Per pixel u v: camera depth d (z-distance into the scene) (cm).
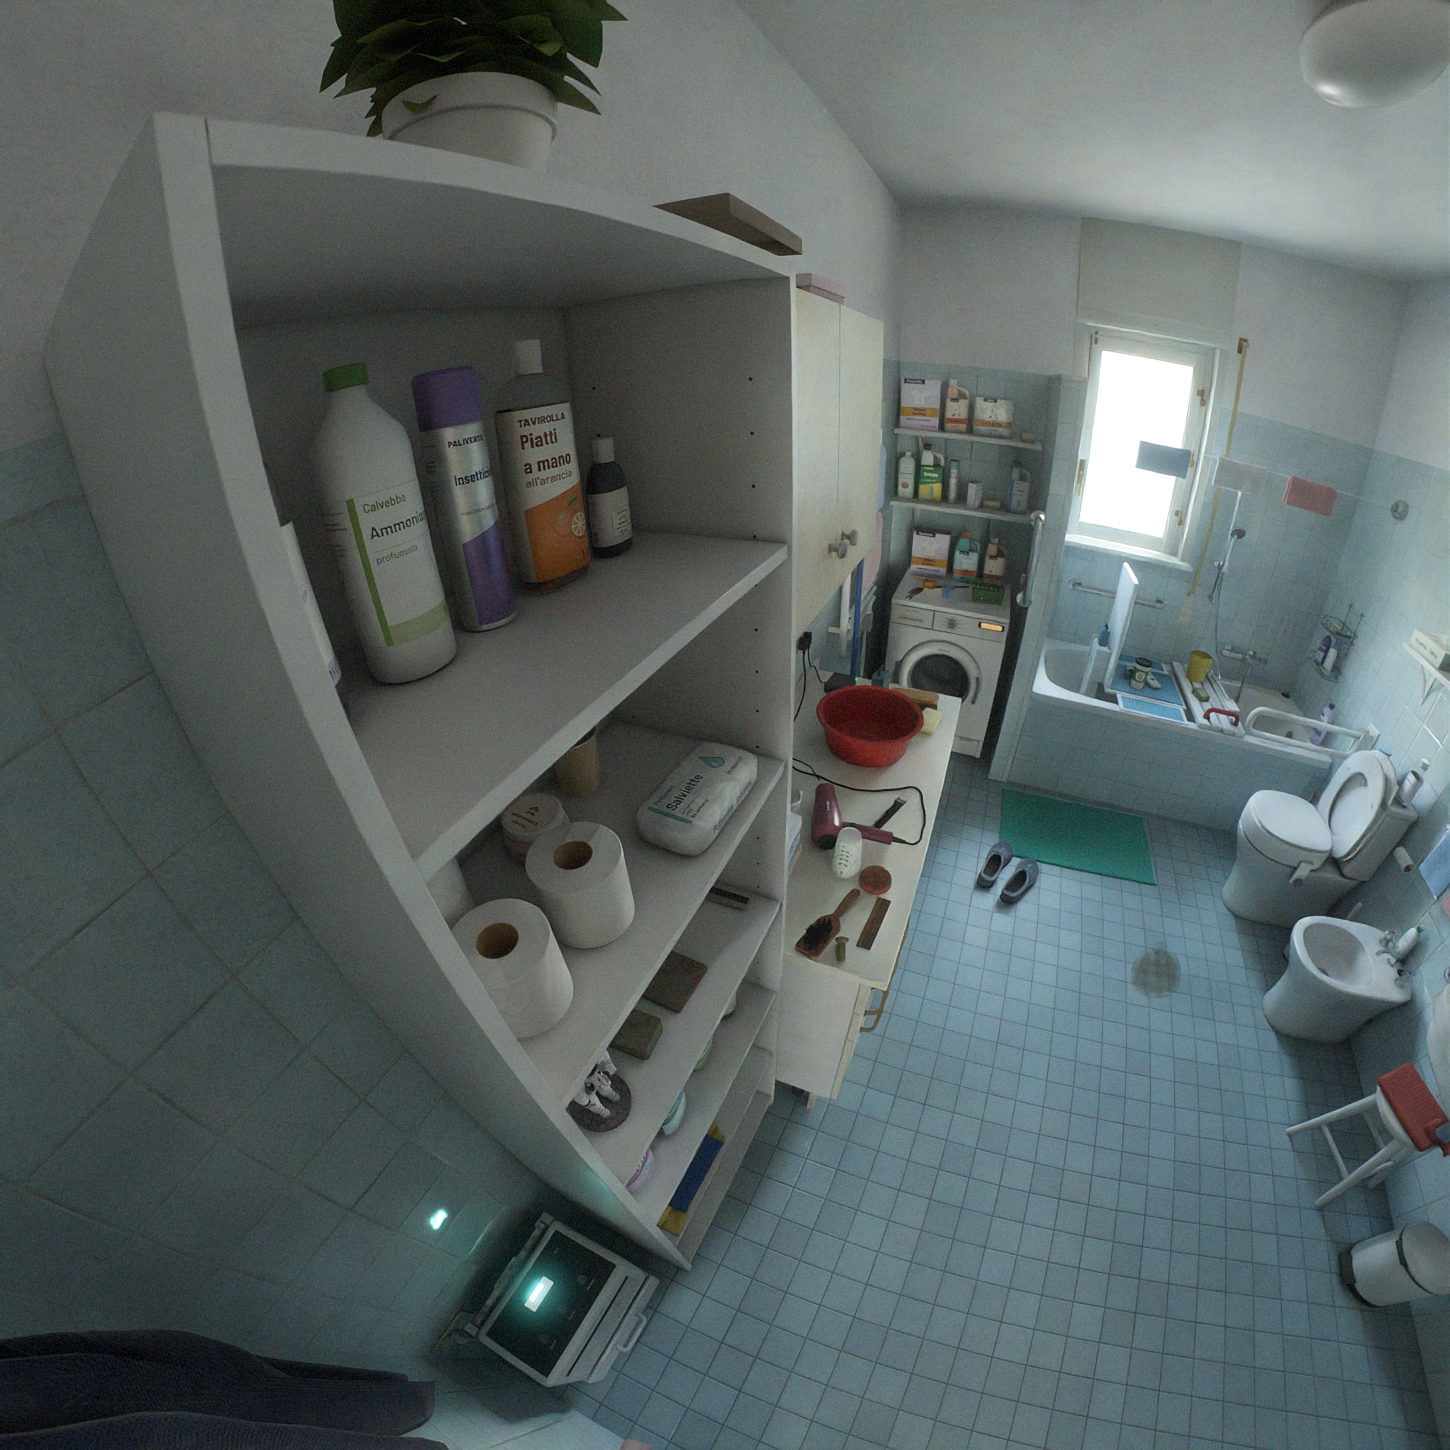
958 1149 145.4
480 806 31.7
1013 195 181.8
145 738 34.7
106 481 22.0
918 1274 115.3
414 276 33.1
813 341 78.1
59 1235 23.7
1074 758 268.0
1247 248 160.2
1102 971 191.2
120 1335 18.7
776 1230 130.5
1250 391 194.3
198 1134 38.7
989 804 277.9
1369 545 179.6
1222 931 194.7
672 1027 84.7
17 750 24.9
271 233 17.2
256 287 23.9
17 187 15.0
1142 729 243.3
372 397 45.6
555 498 54.5
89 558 28.0
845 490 109.7
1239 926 194.7
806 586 98.1
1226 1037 155.8
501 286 43.8
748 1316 109.9
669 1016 86.4
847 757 170.1
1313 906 175.1
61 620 26.9
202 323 12.3
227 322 13.1
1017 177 160.4
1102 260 196.8
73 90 14.8
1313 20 39.0
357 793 23.2
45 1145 24.5
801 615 98.7
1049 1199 126.5
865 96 113.3
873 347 110.9
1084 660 299.8
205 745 34.9
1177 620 268.9
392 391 47.4
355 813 23.3
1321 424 181.9
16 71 11.7
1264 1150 118.2
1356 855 153.2
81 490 26.1
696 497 71.3
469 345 53.7
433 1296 74.1
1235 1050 150.6
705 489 70.2
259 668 20.4
